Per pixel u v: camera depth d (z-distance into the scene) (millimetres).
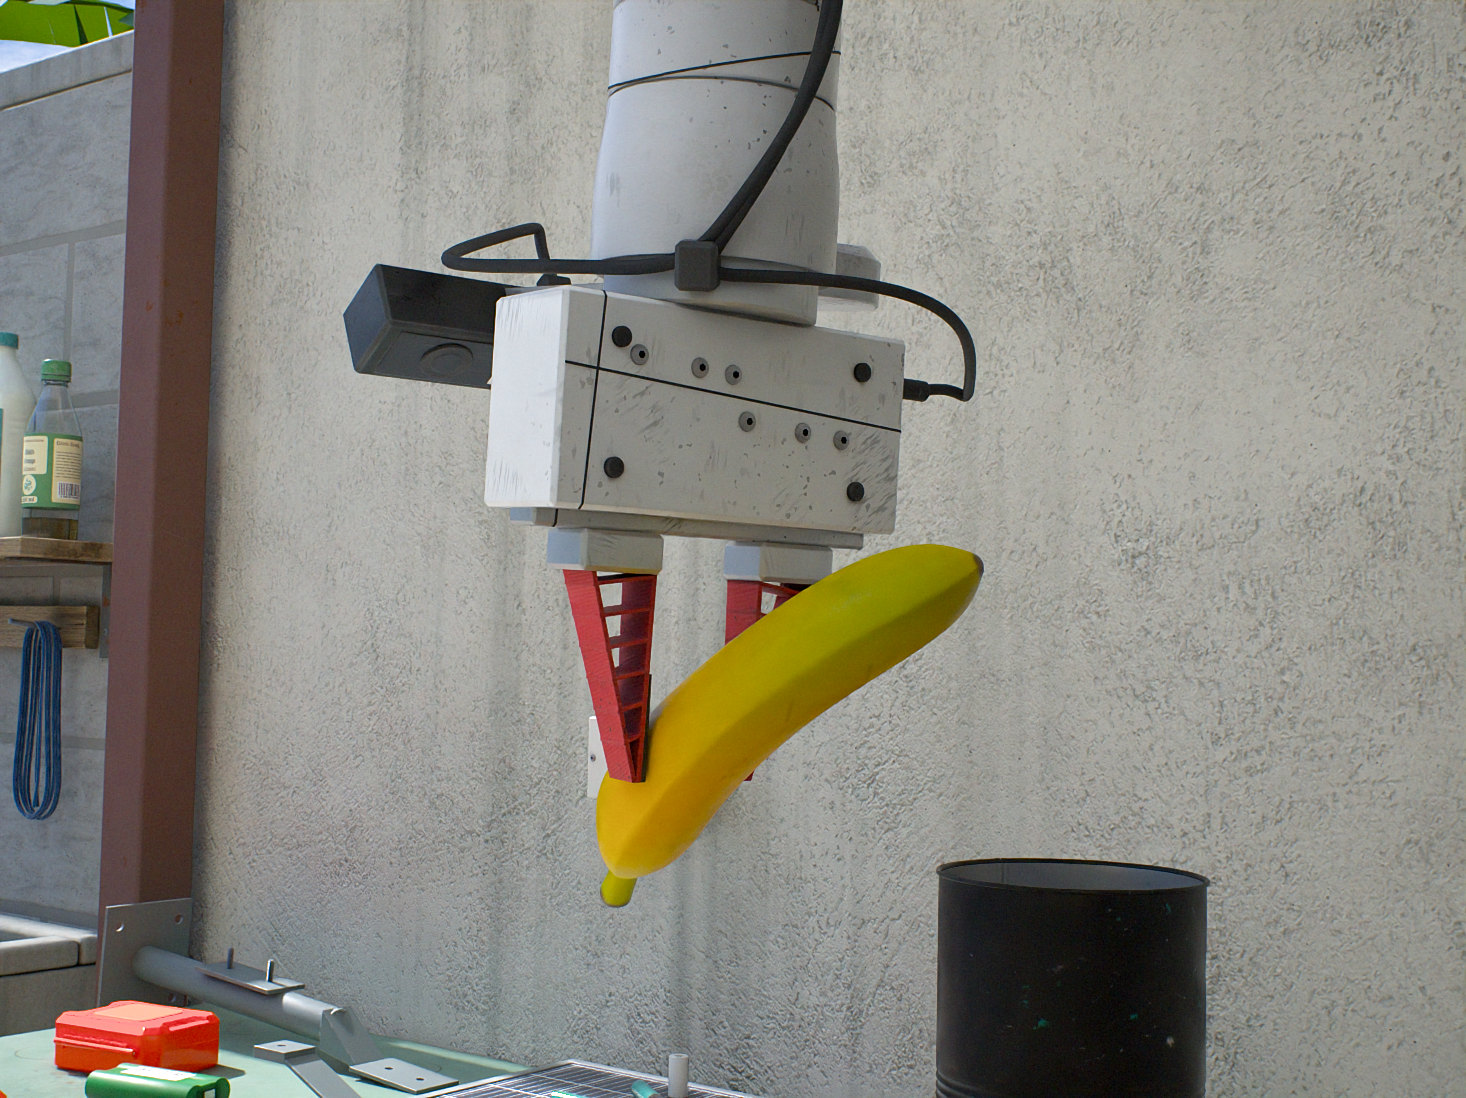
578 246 1728
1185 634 1343
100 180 2204
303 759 1921
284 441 1969
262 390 1996
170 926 1871
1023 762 1416
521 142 1781
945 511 1471
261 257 2010
